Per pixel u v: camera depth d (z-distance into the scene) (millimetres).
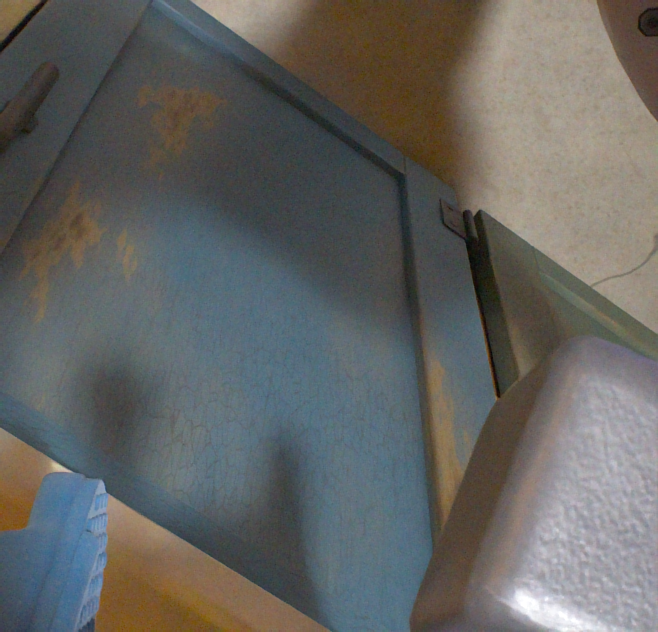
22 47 841
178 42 1083
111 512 465
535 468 105
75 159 782
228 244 825
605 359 108
